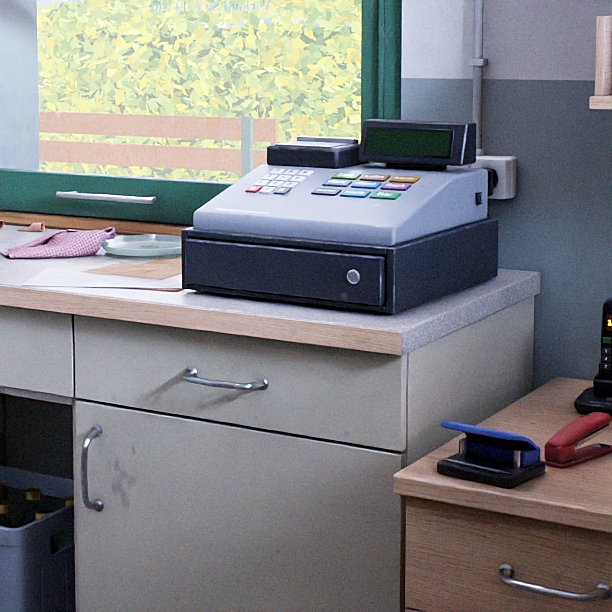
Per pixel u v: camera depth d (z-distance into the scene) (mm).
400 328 2216
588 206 2628
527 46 2662
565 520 1986
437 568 2120
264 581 2410
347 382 2291
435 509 2113
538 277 2657
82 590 2626
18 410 3361
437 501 2090
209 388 2435
